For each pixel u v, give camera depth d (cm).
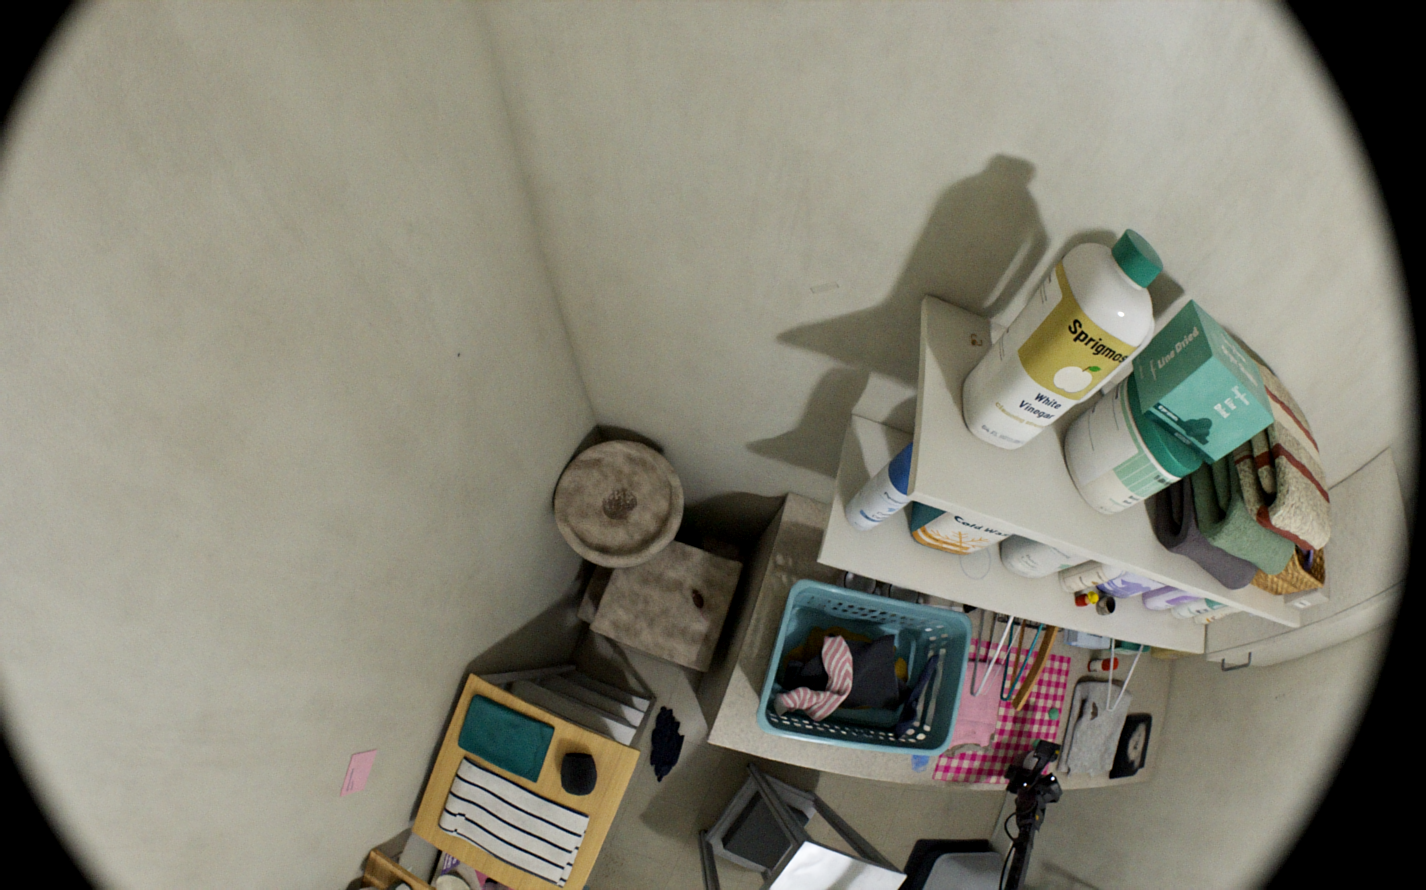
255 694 31.3
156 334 17.9
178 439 21.9
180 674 21.0
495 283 63.1
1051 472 41.0
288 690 36.8
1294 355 20.5
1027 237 39.0
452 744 76.3
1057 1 16.8
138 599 17.4
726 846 124.9
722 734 94.4
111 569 14.8
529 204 63.4
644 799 153.1
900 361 65.7
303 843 34.3
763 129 42.5
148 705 16.0
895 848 134.9
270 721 33.1
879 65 31.2
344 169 30.8
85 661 9.9
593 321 86.5
